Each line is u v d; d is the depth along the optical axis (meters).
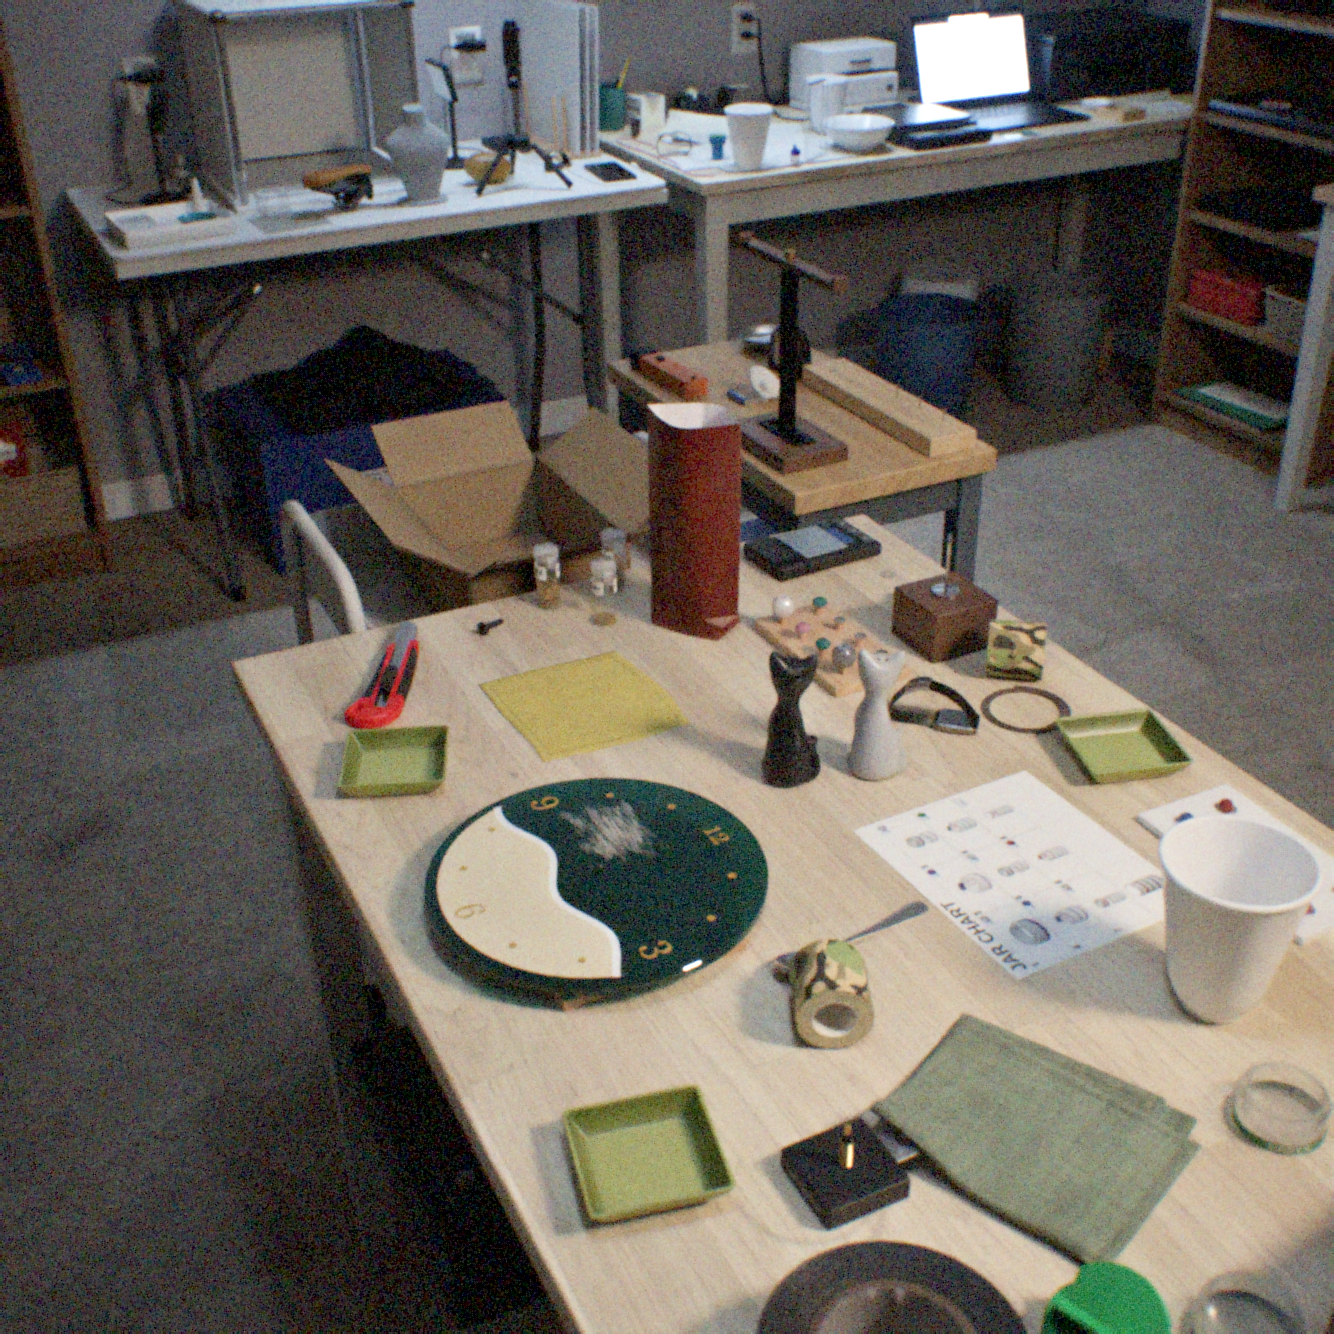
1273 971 1.017
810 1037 1.031
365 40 3.370
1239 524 3.498
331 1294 1.791
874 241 4.224
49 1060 2.124
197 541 3.530
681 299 4.045
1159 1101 0.988
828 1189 0.916
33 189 3.003
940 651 1.465
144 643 3.126
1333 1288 0.869
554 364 3.968
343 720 1.404
